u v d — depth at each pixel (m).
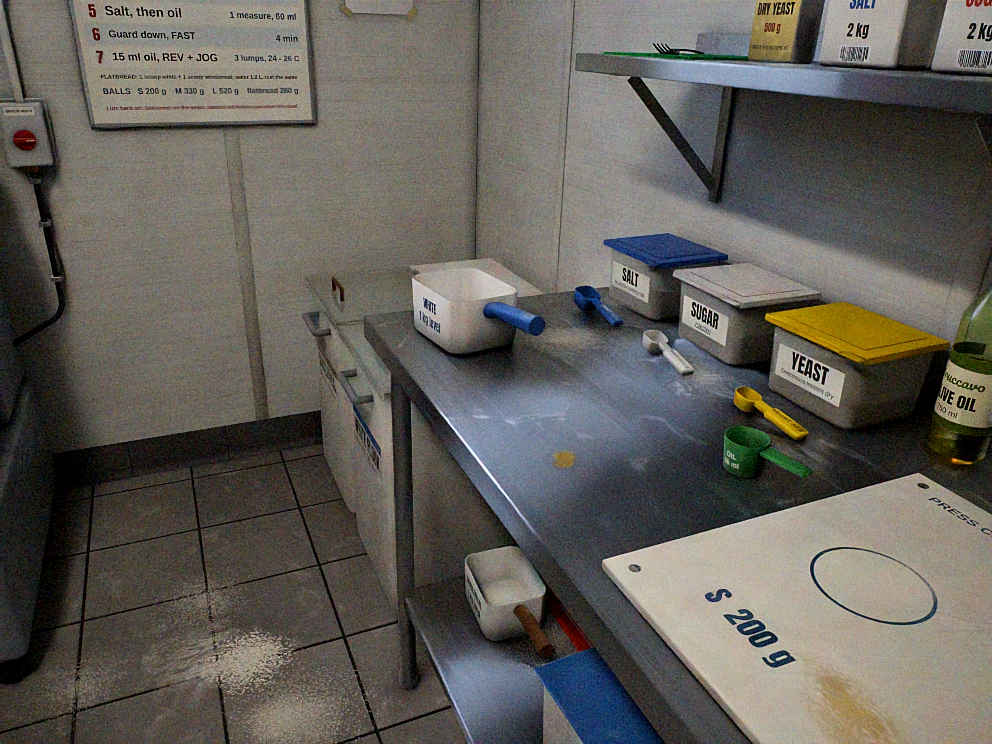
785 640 0.656
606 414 1.065
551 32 2.016
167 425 2.522
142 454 2.524
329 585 2.053
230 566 2.115
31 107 1.978
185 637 1.866
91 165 2.145
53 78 2.032
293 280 2.506
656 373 1.199
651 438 1.005
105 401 2.411
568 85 1.969
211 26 2.117
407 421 1.461
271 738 1.607
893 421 1.067
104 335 2.333
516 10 2.182
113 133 2.137
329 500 2.423
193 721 1.641
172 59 2.110
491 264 2.428
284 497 2.433
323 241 2.496
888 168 1.148
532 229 2.285
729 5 1.404
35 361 2.283
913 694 0.605
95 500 2.392
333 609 1.971
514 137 2.310
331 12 2.243
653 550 0.766
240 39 2.158
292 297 2.526
